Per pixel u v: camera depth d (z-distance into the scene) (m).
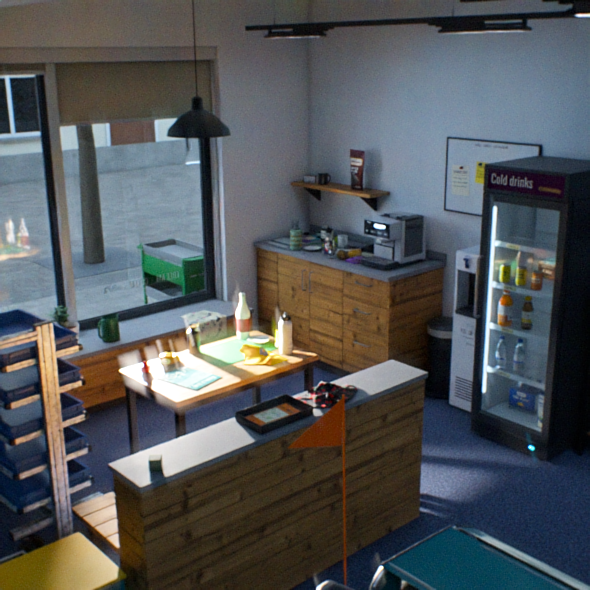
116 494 3.236
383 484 4.059
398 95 5.937
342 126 6.430
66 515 4.044
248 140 6.339
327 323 6.116
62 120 5.375
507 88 5.243
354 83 6.242
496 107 5.332
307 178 6.632
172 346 5.910
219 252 6.450
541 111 5.092
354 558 3.990
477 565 2.422
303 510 3.698
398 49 5.853
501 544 2.576
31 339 3.715
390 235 5.606
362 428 3.857
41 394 3.836
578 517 4.318
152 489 3.095
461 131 5.580
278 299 6.510
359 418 3.826
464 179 5.621
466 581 2.353
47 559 3.275
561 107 4.985
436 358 5.733
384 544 4.100
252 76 6.236
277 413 3.609
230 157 6.258
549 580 2.345
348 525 3.941
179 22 5.719
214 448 3.331
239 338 4.866
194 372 4.372
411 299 5.742
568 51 4.879
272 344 4.782
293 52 6.452
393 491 4.127
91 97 5.477
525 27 4.048
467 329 5.408
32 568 3.219
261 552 3.571
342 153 6.489
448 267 5.901
